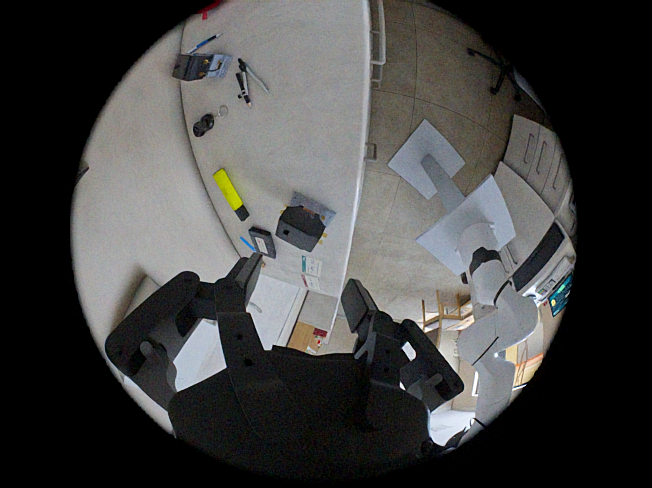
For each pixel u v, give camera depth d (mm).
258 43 112
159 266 274
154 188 231
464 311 1852
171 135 227
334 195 304
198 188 384
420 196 1103
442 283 1731
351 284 110
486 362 124
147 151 174
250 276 74
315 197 320
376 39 402
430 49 317
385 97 705
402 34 306
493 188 256
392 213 1301
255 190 353
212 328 389
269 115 219
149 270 237
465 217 356
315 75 157
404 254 1586
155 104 128
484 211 312
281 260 545
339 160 252
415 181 1026
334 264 465
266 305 976
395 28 283
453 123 633
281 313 1266
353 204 306
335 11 57
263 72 159
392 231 1432
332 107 191
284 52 129
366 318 80
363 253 1765
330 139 230
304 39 108
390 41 385
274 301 1094
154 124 159
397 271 1816
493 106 357
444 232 420
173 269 326
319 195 314
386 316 74
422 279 1789
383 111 778
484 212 314
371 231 1512
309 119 213
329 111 197
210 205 451
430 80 499
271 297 1037
